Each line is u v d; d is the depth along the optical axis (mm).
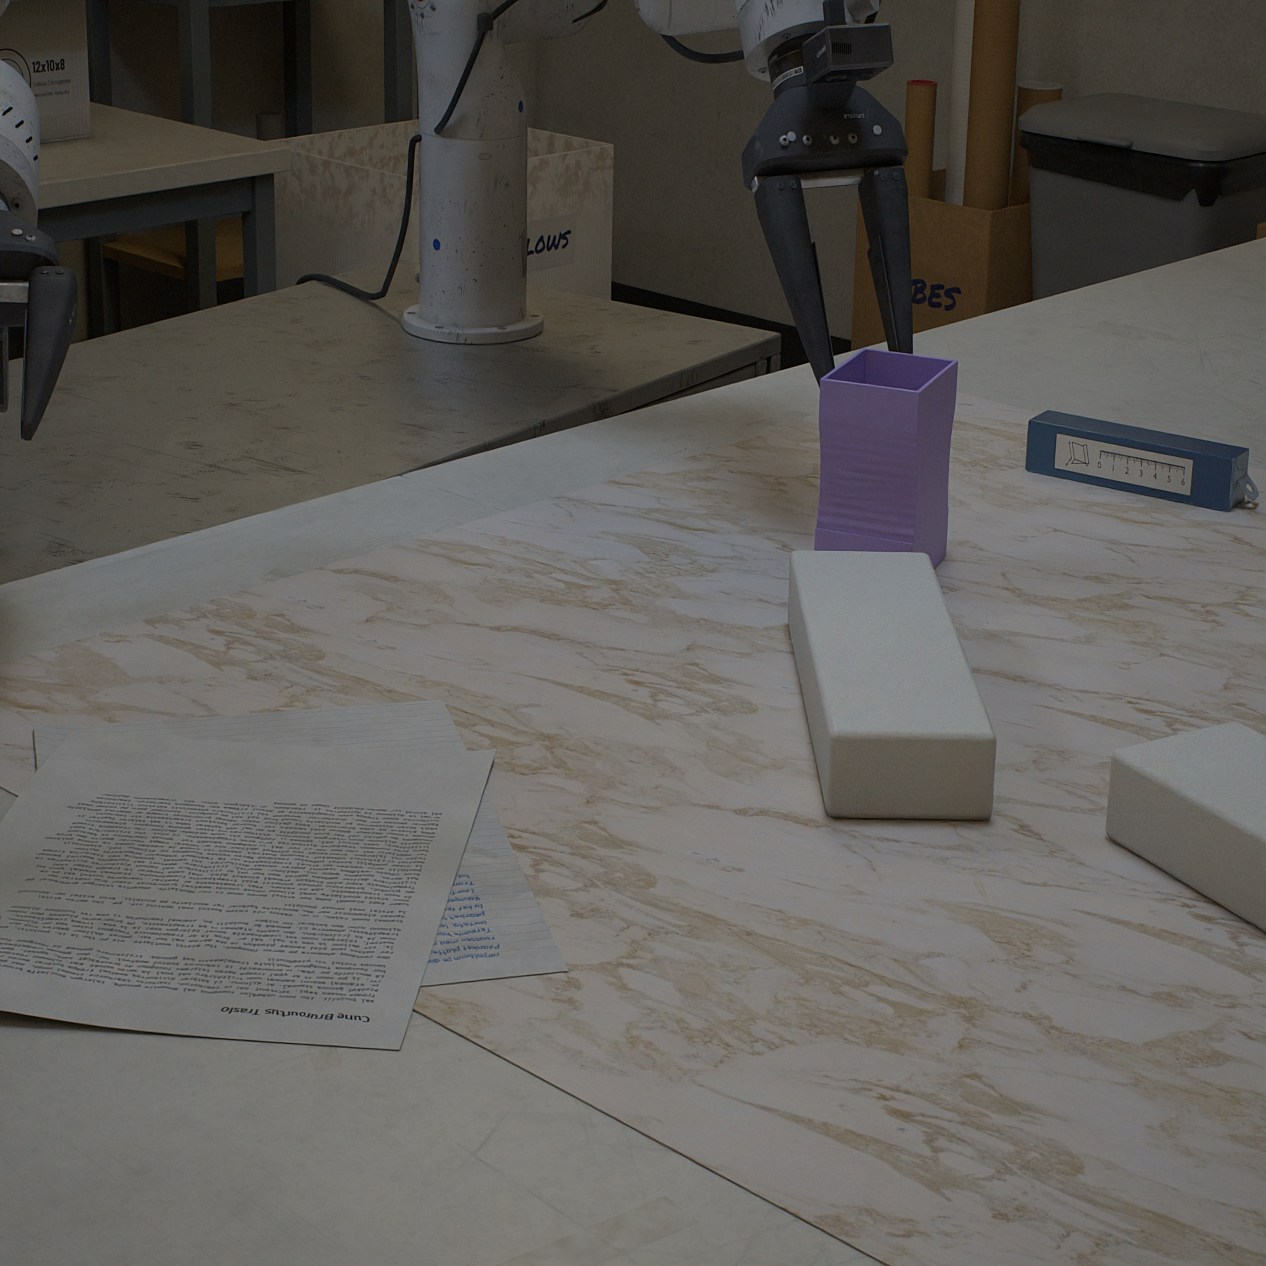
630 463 1728
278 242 4539
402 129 4774
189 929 1076
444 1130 939
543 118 5582
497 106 2152
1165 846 1150
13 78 1493
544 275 4550
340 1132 936
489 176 2166
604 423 1816
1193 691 1365
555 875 1137
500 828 1179
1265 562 1569
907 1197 905
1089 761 1273
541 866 1145
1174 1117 960
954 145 4671
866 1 1564
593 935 1084
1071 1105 966
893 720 1200
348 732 1279
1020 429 1829
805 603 1348
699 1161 923
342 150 4676
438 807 1196
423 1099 959
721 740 1285
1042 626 1452
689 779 1239
